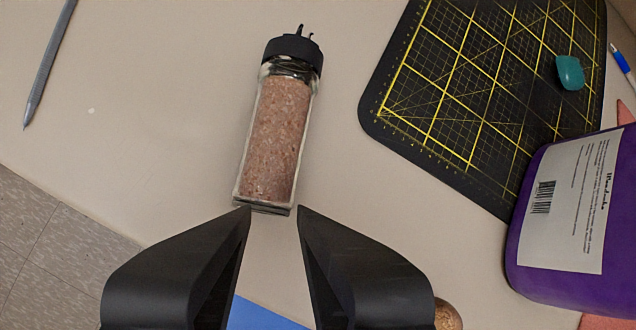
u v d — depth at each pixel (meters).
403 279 0.073
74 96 0.212
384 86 0.278
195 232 0.099
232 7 0.254
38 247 0.920
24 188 0.933
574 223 0.227
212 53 0.244
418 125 0.281
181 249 0.085
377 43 0.287
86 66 0.217
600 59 0.387
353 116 0.269
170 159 0.224
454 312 0.233
